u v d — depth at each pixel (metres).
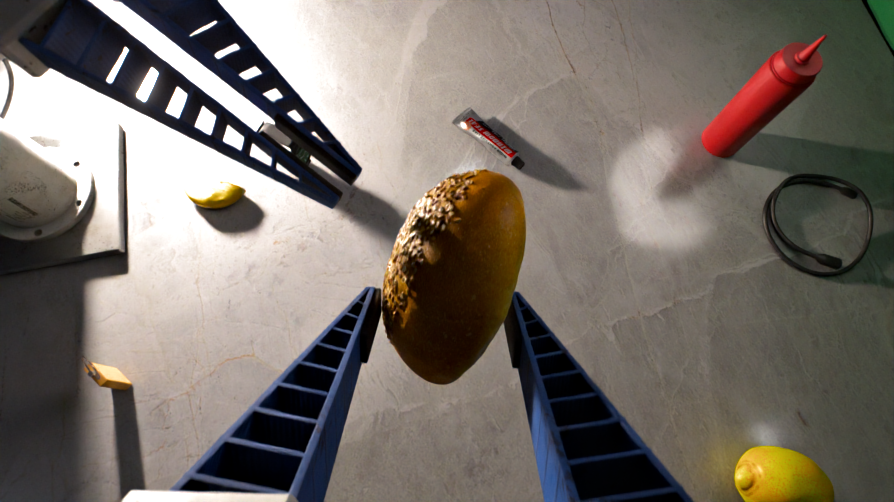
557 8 0.794
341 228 0.670
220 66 0.163
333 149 0.179
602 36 0.780
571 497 0.088
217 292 0.638
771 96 0.593
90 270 0.642
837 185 0.702
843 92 0.760
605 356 0.628
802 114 0.746
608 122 0.733
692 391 0.618
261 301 0.636
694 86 0.756
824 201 0.703
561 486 0.094
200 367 0.609
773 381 0.624
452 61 0.758
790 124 0.740
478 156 0.709
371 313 0.158
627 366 0.625
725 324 0.645
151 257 0.650
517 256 0.150
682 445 0.598
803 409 0.615
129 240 0.656
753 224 0.689
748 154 0.723
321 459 0.103
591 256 0.668
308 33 0.766
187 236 0.660
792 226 0.690
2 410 0.588
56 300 0.629
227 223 0.667
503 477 0.581
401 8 0.785
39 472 0.569
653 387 0.618
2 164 0.544
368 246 0.663
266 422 0.108
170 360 0.611
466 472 0.582
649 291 0.655
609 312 0.645
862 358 0.636
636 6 0.800
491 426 0.598
